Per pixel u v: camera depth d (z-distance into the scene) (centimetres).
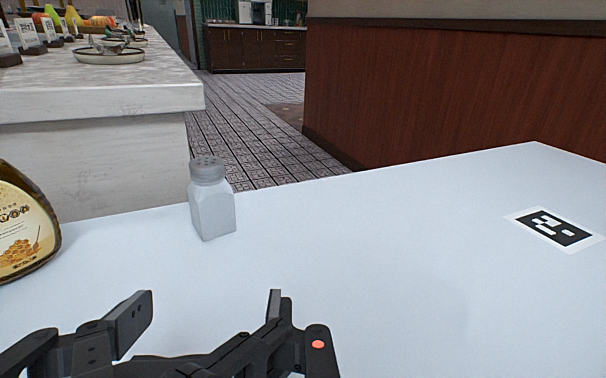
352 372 24.4
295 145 275.4
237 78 577.5
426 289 32.5
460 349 26.5
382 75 186.2
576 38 99.3
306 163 241.1
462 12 133.2
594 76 96.8
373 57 191.0
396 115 180.8
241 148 263.2
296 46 649.3
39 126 38.3
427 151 163.7
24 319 27.2
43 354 13.3
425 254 37.5
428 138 161.7
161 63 58.8
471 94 135.5
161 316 28.1
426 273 34.6
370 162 211.6
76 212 44.5
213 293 30.7
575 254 38.8
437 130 155.5
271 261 35.2
